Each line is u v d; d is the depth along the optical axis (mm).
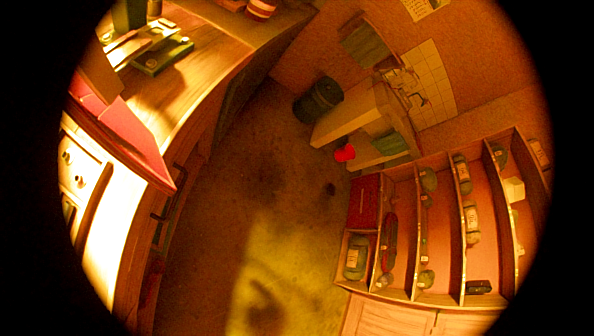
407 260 1074
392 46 942
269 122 1354
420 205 1029
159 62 141
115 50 72
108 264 56
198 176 860
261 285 864
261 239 1003
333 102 1307
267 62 719
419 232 901
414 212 1281
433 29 670
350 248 1385
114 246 70
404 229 1279
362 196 1548
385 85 1094
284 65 1371
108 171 86
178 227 678
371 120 1115
